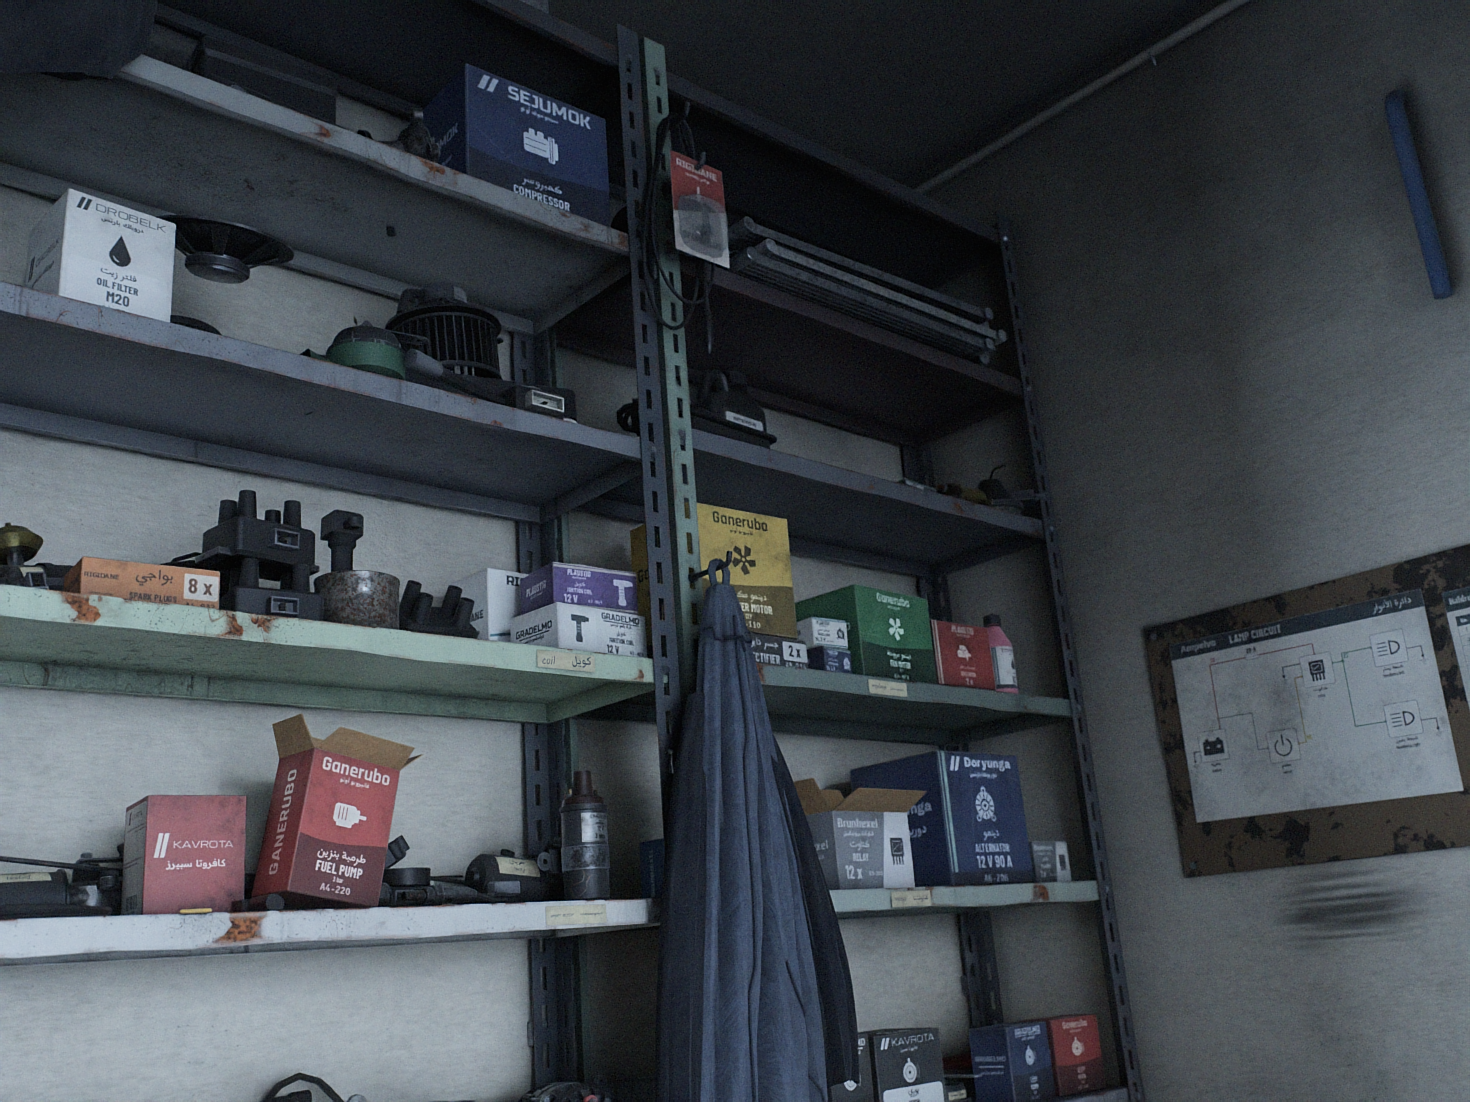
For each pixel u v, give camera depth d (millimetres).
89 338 1428
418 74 2035
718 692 1683
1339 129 2184
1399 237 2084
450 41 1969
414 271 1967
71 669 1532
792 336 2270
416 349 1777
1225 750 2168
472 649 1551
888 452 2710
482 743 1891
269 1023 1590
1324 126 2205
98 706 1559
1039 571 2501
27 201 1665
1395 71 2127
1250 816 2121
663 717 1710
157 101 1552
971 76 2567
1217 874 2149
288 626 1406
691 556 1820
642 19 2342
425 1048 1712
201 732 1631
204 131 1612
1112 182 2506
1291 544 2144
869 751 2428
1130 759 2303
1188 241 2366
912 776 2133
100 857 1447
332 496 1839
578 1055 1807
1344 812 2013
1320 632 2080
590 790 1649
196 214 1780
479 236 1889
